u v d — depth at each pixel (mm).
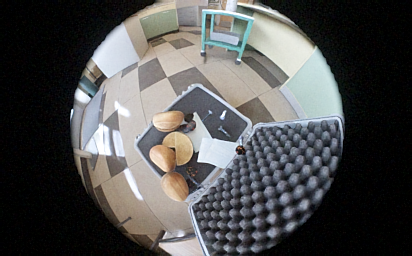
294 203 84
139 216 331
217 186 285
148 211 366
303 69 372
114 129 535
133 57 748
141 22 589
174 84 689
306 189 80
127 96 643
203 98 472
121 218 265
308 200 54
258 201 151
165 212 385
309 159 118
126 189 397
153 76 724
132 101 626
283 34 351
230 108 457
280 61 633
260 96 699
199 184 319
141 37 696
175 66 774
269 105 676
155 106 616
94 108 583
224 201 210
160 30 1038
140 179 445
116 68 725
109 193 338
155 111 603
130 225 260
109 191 346
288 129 233
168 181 239
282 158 180
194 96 473
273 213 92
